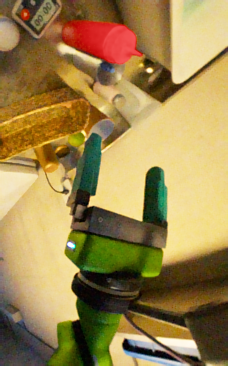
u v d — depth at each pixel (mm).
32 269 989
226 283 164
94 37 105
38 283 938
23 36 141
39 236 886
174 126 293
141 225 92
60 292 748
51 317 838
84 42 124
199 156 250
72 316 668
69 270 687
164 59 134
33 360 1045
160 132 333
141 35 128
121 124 411
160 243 92
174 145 305
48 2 92
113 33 86
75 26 119
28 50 169
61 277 737
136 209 426
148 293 342
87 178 102
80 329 86
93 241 83
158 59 148
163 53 124
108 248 83
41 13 105
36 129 365
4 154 357
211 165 226
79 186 101
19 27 125
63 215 711
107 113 410
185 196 294
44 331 938
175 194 319
